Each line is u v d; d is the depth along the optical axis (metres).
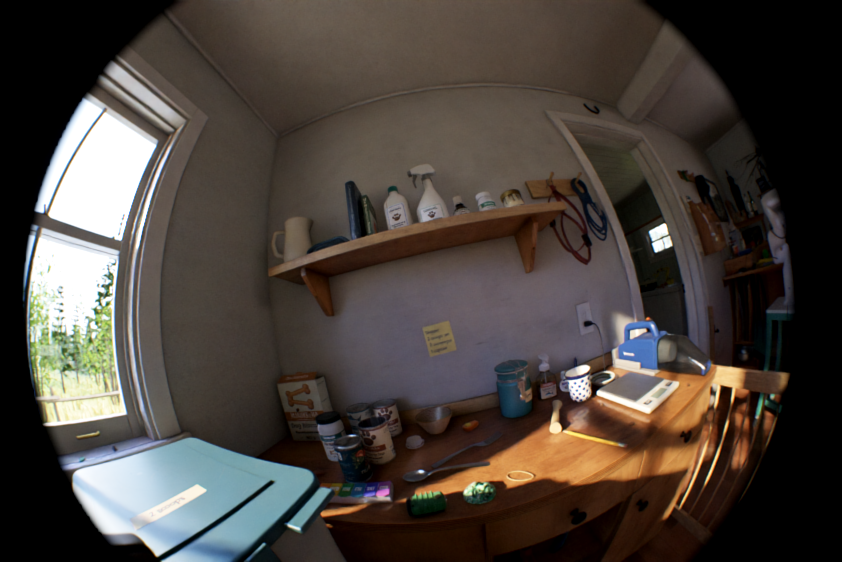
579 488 0.218
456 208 0.752
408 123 0.817
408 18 0.386
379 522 0.251
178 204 0.366
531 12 0.256
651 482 0.184
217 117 0.441
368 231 0.626
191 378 0.370
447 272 0.735
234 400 0.498
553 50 0.459
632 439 0.228
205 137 0.415
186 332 0.389
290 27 0.298
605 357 0.620
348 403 0.731
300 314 0.782
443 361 0.709
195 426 0.328
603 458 0.234
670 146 0.611
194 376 0.382
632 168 1.349
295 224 0.663
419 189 0.775
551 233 0.704
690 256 0.604
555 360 0.663
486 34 0.460
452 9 0.331
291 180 0.856
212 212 0.515
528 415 0.528
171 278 0.357
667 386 0.269
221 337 0.517
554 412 0.449
